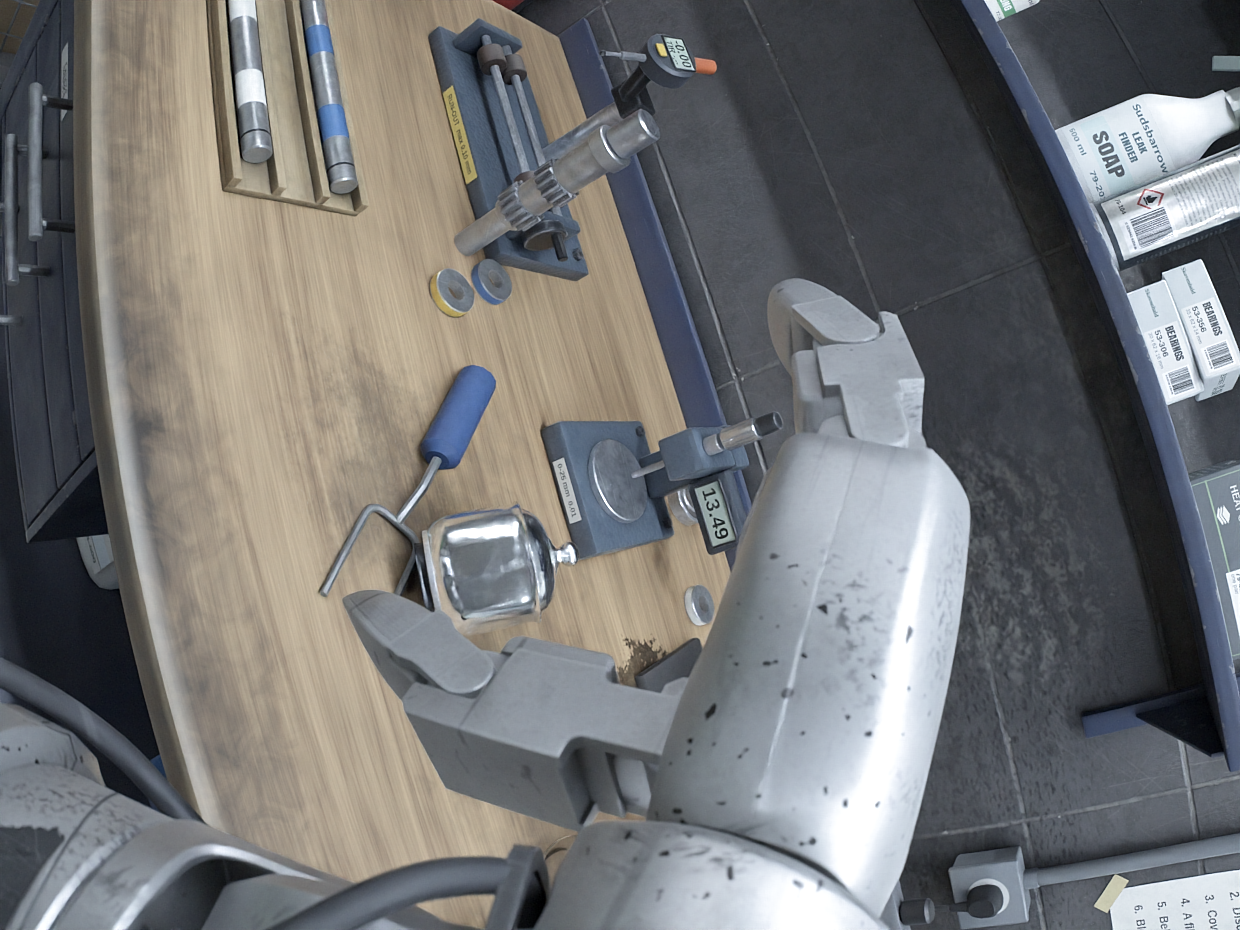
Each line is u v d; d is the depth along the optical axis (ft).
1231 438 2.160
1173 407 2.270
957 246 2.654
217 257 1.689
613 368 2.936
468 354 2.310
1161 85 2.162
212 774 1.343
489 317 2.440
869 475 0.431
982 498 2.673
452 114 2.556
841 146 2.862
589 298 2.953
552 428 2.432
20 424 2.122
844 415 0.517
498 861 0.333
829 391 0.537
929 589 0.381
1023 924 2.600
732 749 0.357
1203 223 1.753
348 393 1.905
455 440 1.996
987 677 2.687
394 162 2.289
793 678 0.363
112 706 3.111
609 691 0.464
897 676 0.352
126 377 1.434
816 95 2.896
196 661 1.394
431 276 2.278
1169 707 2.255
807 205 2.963
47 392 1.929
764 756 0.350
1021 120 2.082
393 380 2.040
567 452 2.410
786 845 0.326
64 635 3.028
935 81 2.626
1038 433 2.546
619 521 2.496
